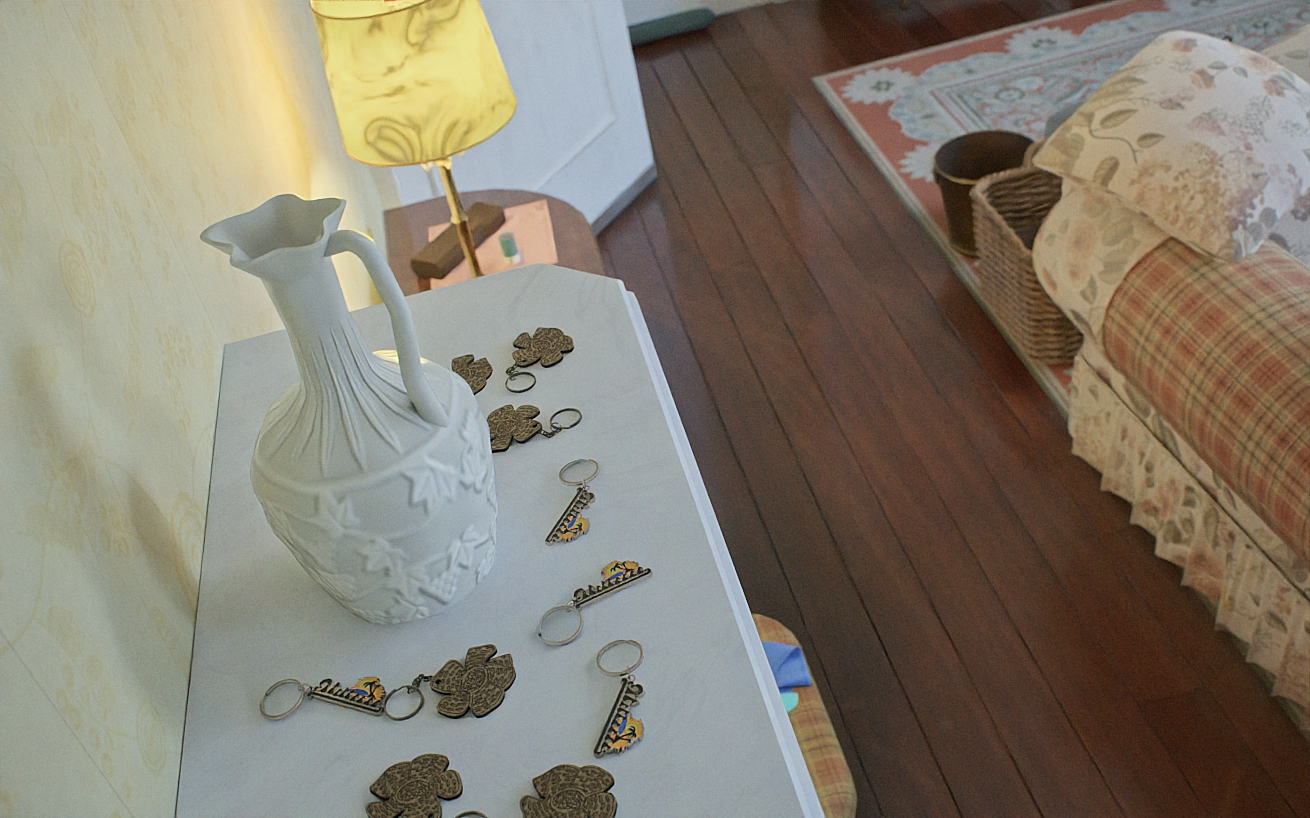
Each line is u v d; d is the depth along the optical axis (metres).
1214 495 2.224
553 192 3.471
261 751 0.800
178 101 1.244
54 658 0.673
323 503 0.782
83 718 0.688
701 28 4.683
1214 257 2.017
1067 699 2.230
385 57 1.691
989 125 3.778
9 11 0.858
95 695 0.710
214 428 1.072
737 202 3.700
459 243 2.195
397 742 0.787
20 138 0.818
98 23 1.051
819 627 2.447
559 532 0.901
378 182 2.701
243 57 1.633
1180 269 2.047
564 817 0.721
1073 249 2.257
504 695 0.800
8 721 0.609
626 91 3.665
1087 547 2.486
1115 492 2.550
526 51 3.257
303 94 2.051
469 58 1.741
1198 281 2.011
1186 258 2.053
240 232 0.764
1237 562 2.165
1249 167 2.013
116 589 0.778
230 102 1.481
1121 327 2.121
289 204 0.773
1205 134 2.037
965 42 4.219
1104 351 2.222
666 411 0.992
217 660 0.867
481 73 1.763
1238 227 2.000
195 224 1.185
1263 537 2.109
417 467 0.790
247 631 0.883
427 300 1.170
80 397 0.802
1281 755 2.080
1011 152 3.286
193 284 1.125
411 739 0.787
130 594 0.798
